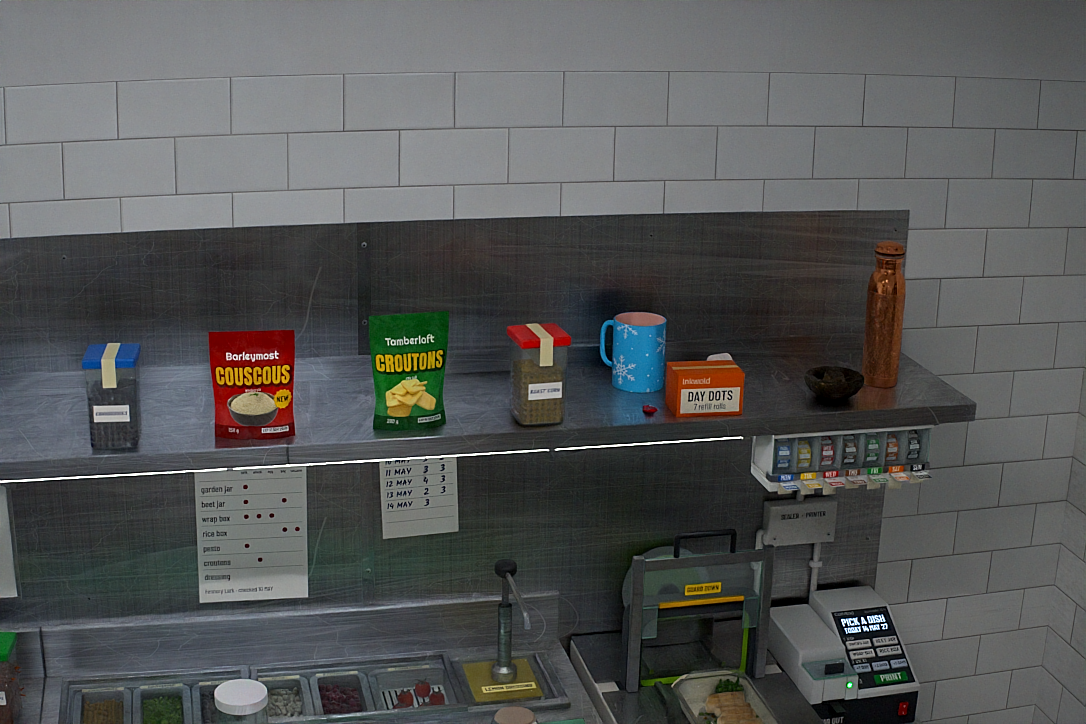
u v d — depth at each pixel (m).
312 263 2.761
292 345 2.496
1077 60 3.008
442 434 2.562
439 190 2.782
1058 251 3.125
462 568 3.007
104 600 2.852
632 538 3.075
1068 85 3.019
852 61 2.895
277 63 2.646
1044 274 3.133
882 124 2.948
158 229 2.681
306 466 2.870
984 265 3.092
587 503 3.029
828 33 2.867
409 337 2.544
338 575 2.950
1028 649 3.412
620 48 2.783
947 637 3.344
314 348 2.808
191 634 2.894
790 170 2.931
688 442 3.042
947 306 3.098
